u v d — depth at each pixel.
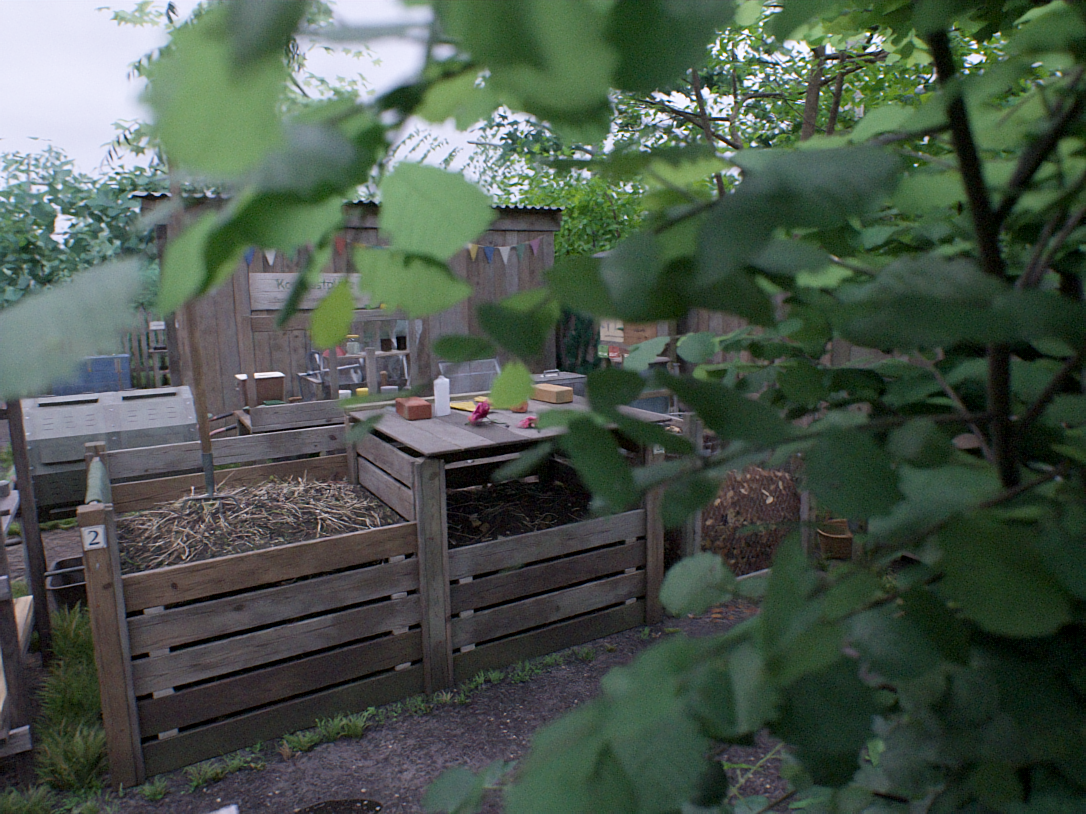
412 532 2.740
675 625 3.369
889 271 0.670
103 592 2.235
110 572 2.237
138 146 22.004
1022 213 0.810
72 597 3.473
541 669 3.015
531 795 0.451
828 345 4.897
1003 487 0.859
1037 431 1.221
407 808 2.234
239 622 2.469
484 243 7.124
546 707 2.746
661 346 1.527
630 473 0.613
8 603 2.245
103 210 17.574
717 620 3.397
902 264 0.663
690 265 0.657
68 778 2.280
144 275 11.325
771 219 0.519
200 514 2.753
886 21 2.019
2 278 16.465
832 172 0.536
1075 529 0.717
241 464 4.269
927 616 0.827
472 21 0.377
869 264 1.289
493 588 2.949
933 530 0.724
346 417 3.533
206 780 2.377
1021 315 0.516
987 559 0.696
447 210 0.636
